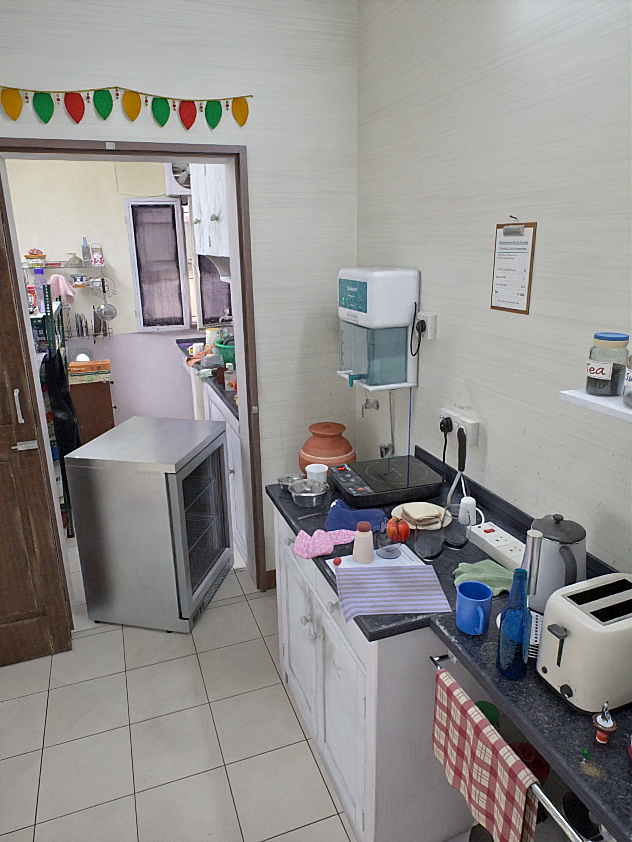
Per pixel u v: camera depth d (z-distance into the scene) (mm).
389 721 1446
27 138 2095
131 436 2739
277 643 2583
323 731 1887
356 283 2183
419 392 2260
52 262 4504
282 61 2329
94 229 4541
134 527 2523
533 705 1116
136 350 4897
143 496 2465
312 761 1996
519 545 1619
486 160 1725
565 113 1425
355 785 1665
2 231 2041
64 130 2139
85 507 2551
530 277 1599
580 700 1083
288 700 2262
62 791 1905
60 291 3942
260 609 2822
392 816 1545
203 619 2756
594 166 1362
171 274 4784
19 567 2380
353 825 1739
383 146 2305
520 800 1042
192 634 2653
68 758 2026
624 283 1321
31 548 2382
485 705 1453
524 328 1653
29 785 1928
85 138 2169
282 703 2248
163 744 2075
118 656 2521
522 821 1044
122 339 4834
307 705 2049
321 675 1833
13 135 2091
